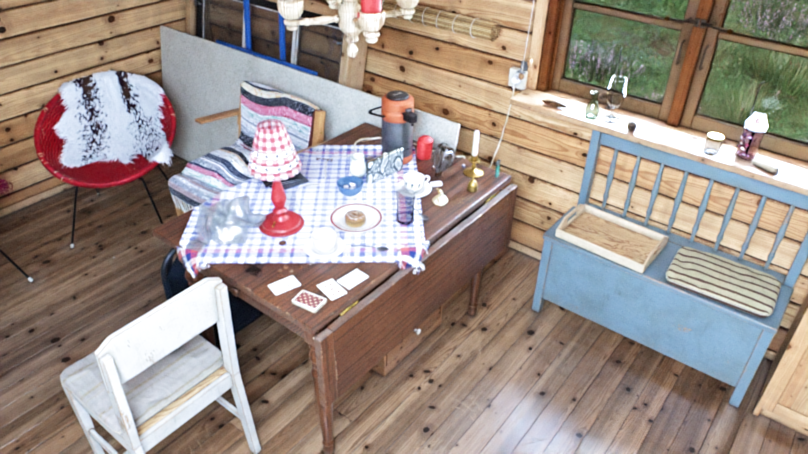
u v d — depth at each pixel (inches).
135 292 120.37
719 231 104.74
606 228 109.62
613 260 102.19
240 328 112.06
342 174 100.88
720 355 98.14
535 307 117.82
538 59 110.75
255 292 76.78
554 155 118.18
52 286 121.25
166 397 78.17
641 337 106.09
